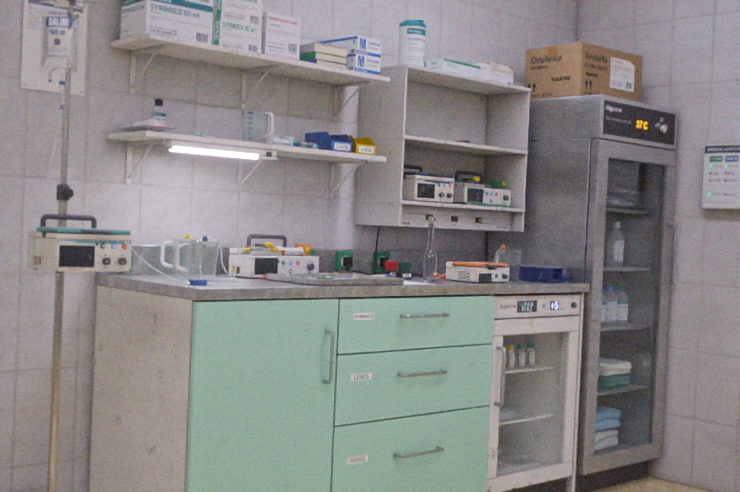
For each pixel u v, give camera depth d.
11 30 3.051
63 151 2.782
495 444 3.791
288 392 3.078
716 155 4.374
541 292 3.906
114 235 2.692
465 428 3.642
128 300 3.114
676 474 4.533
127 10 3.215
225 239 3.614
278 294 3.030
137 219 3.370
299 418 3.112
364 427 3.301
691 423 4.484
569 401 4.100
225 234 3.613
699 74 4.491
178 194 3.474
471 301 3.635
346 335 3.230
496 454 3.798
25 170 3.099
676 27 4.580
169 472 2.921
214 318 2.882
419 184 3.909
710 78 4.452
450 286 3.549
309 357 3.129
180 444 2.881
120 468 3.129
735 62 4.367
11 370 3.098
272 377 3.034
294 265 3.514
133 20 3.183
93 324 3.277
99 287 3.252
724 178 4.345
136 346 3.073
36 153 3.121
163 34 3.162
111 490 3.168
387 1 4.105
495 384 3.776
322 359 3.165
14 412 3.110
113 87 3.289
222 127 3.585
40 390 3.163
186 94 3.478
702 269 4.462
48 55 2.702
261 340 2.999
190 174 3.503
